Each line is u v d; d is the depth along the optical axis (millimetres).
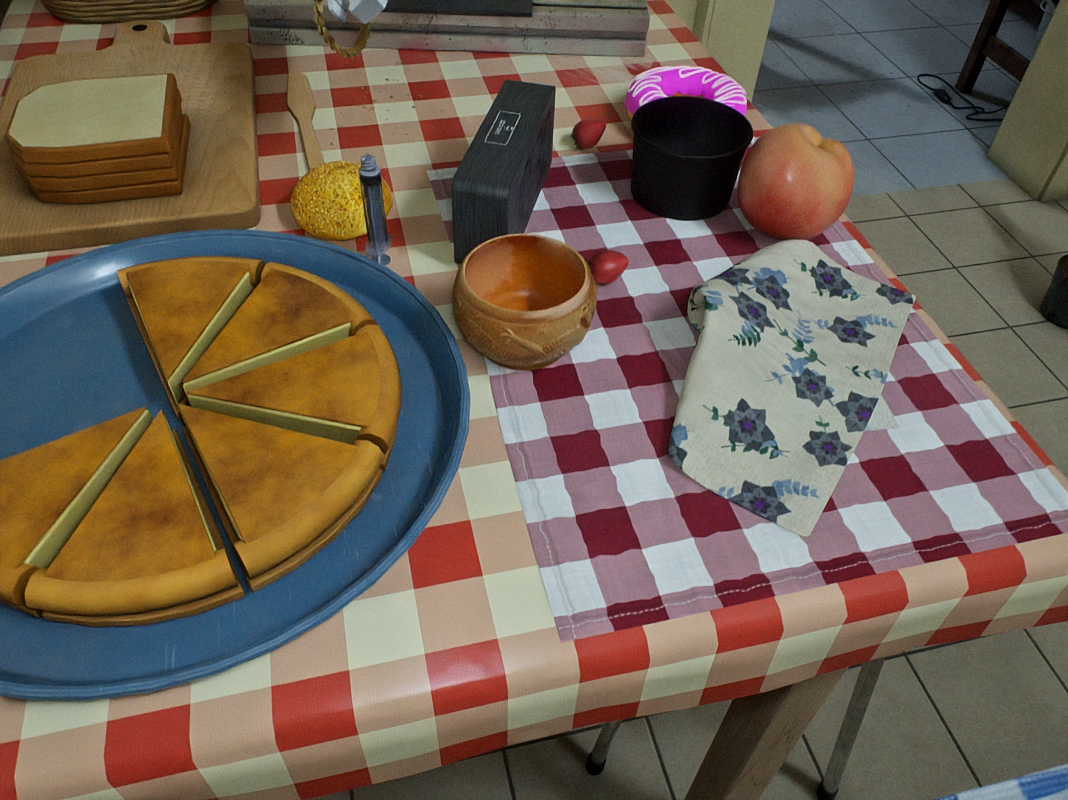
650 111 649
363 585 394
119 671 383
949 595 438
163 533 398
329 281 575
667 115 660
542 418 498
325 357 481
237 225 609
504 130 585
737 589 424
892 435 498
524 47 818
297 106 730
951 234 1952
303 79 763
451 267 593
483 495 459
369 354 484
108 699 376
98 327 537
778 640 423
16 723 367
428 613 410
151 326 494
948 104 2383
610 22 800
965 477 479
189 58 756
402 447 478
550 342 490
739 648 419
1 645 390
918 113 2341
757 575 430
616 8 814
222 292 517
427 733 400
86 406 491
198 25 842
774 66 2508
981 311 1767
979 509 463
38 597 376
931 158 2180
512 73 795
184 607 397
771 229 602
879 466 482
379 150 695
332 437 459
